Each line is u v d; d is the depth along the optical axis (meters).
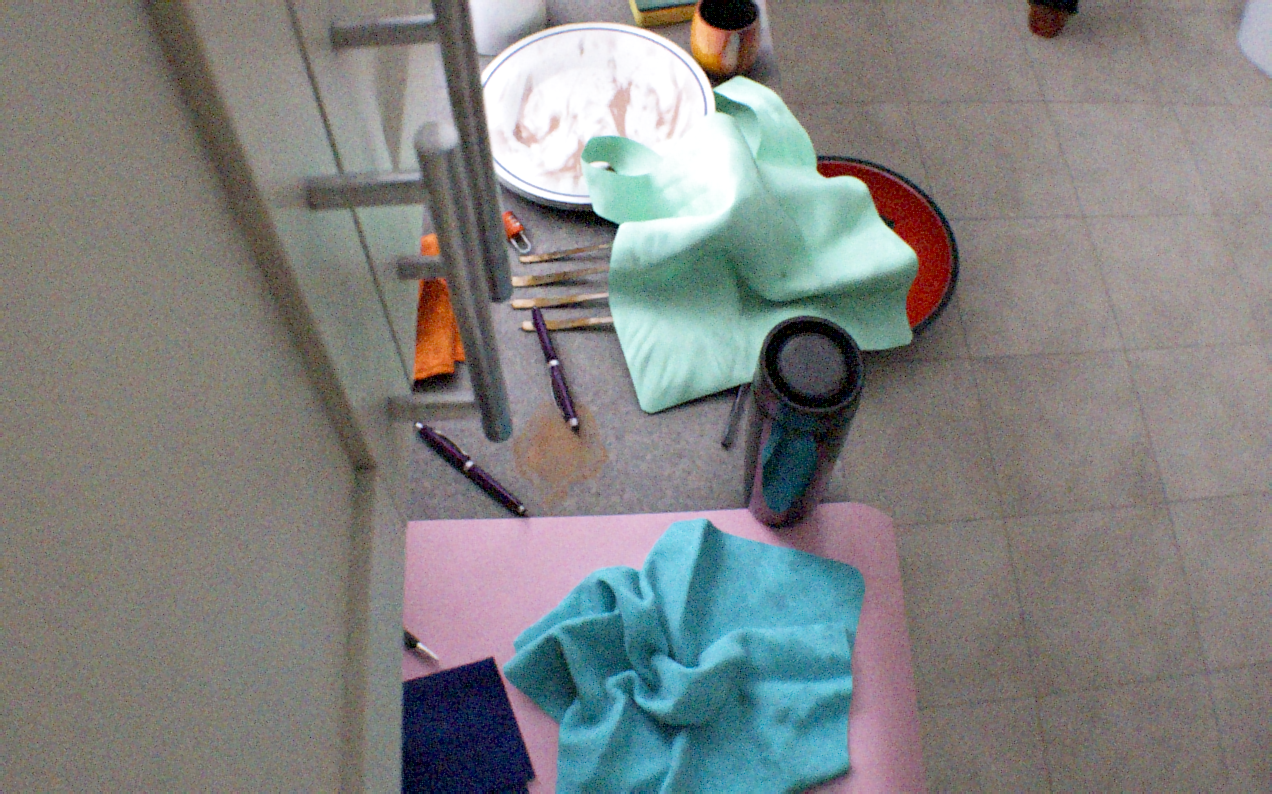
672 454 1.056
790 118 1.226
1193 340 2.172
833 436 0.864
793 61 2.563
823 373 0.848
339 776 0.334
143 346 0.208
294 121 0.296
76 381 0.178
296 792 0.286
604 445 1.061
